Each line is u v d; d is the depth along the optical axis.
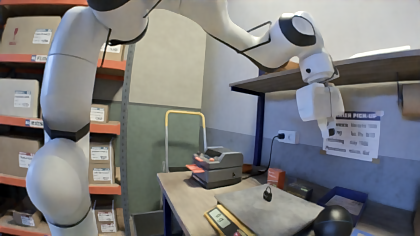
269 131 1.113
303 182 0.807
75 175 0.177
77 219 0.196
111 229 1.160
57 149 0.175
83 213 0.210
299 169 0.872
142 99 1.775
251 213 0.444
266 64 0.419
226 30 0.374
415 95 0.288
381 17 0.444
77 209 0.183
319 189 0.694
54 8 0.897
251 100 1.301
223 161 0.745
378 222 0.327
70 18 0.197
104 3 0.187
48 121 0.218
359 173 0.560
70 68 0.205
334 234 0.279
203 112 2.076
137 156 1.755
